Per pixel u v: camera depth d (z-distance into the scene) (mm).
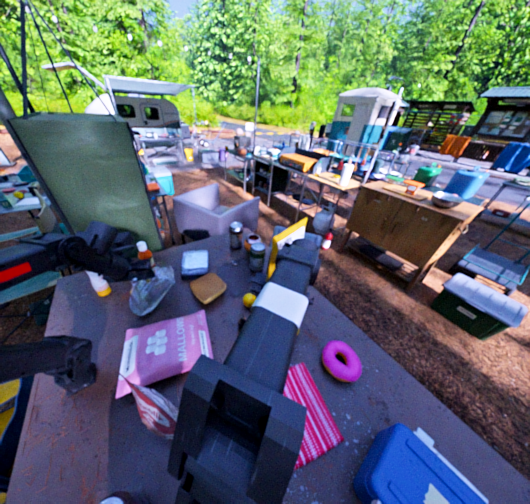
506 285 2013
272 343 171
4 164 4741
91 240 432
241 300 702
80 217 755
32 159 611
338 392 488
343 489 363
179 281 759
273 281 248
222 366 145
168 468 151
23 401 722
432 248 1702
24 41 576
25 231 1588
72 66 5391
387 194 1884
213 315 645
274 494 121
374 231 2092
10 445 635
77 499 337
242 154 4065
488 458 407
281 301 214
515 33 13972
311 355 558
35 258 329
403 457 339
